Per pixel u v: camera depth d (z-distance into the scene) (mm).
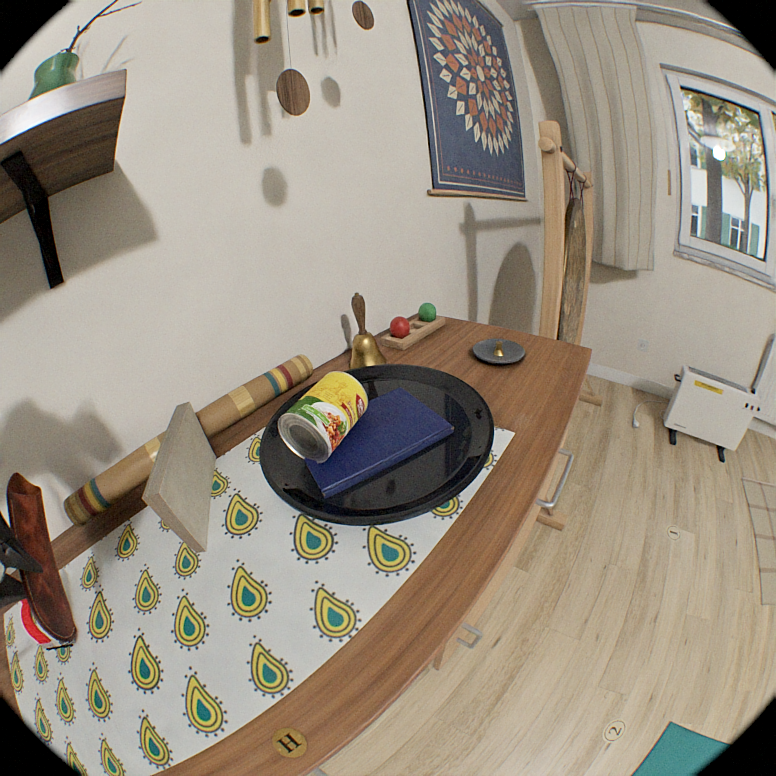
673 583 635
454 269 985
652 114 714
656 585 665
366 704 151
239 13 213
